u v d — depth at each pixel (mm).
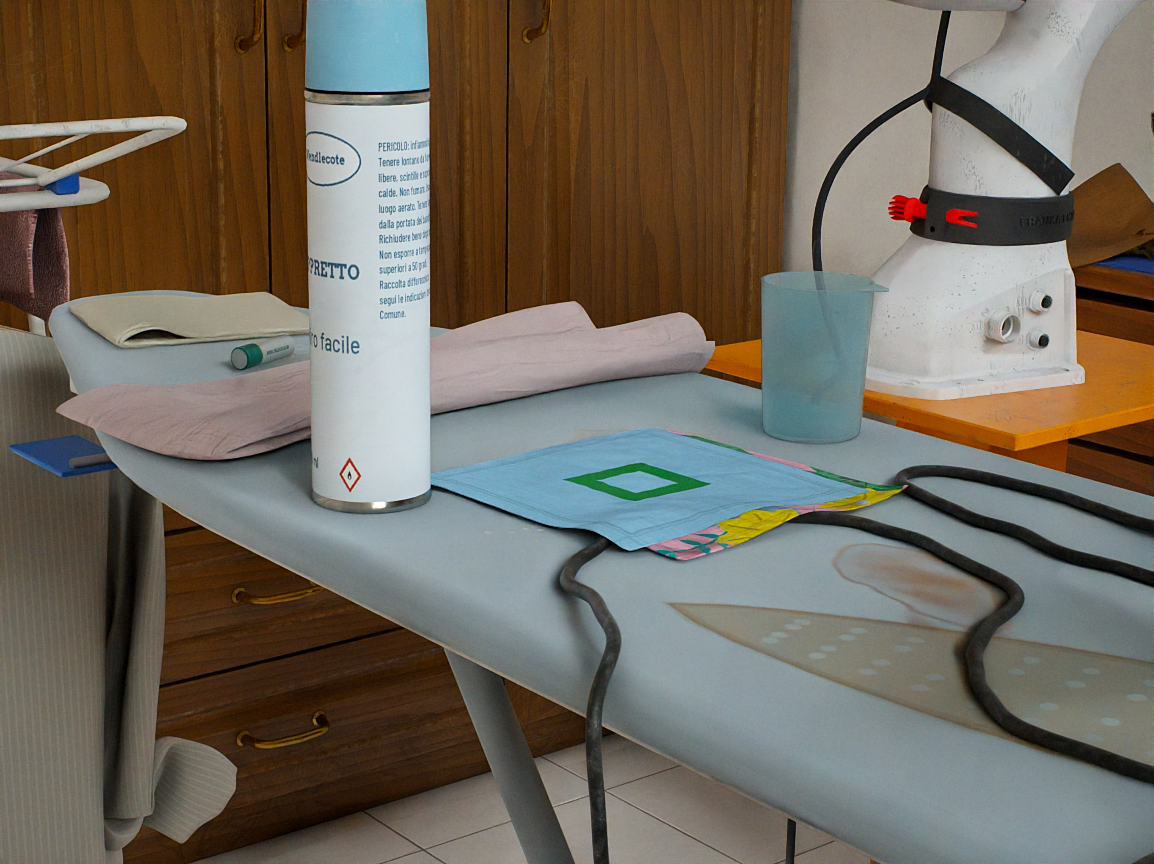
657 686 736
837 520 928
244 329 1320
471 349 1125
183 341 1297
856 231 2800
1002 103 1504
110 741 1731
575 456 1033
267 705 2494
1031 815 630
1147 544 909
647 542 887
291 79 2325
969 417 1427
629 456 1034
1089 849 607
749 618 806
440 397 1101
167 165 2249
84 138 2180
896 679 743
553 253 2633
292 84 2328
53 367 1597
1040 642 783
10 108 2118
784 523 934
